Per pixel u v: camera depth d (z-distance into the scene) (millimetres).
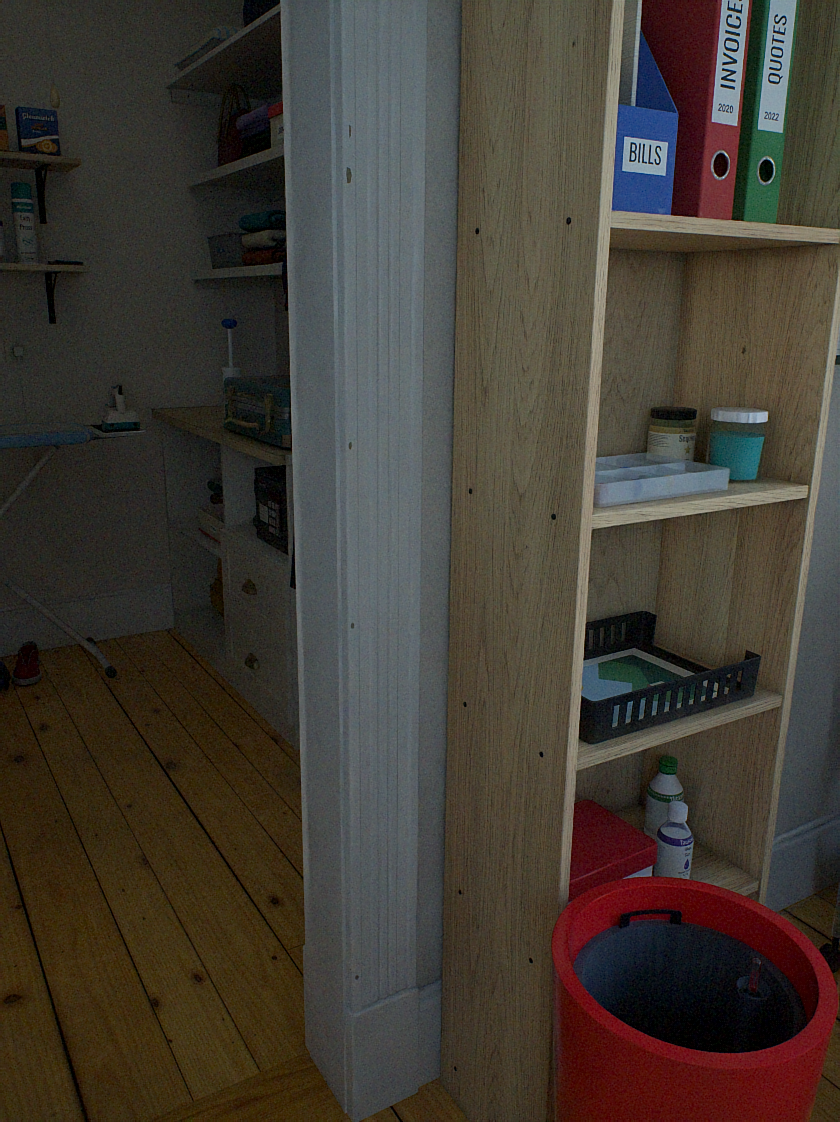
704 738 1516
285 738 2816
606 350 1383
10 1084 1568
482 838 1353
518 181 1089
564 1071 1041
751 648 1408
